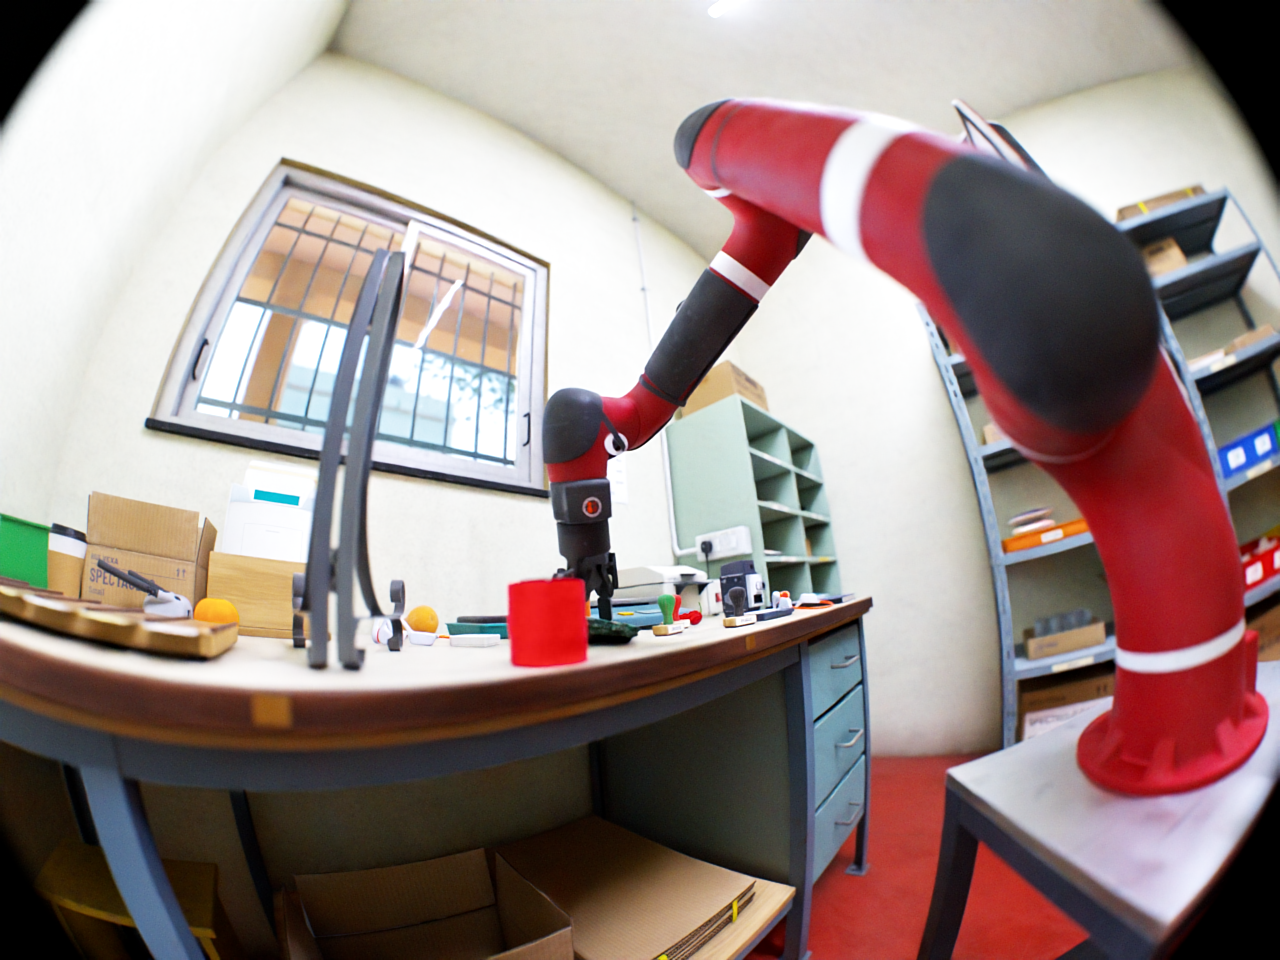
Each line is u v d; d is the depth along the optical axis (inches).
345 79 37.42
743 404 59.96
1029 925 10.02
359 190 39.57
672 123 64.28
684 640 20.80
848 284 77.04
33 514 9.04
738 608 26.40
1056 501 44.45
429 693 9.67
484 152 55.33
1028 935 9.06
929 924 7.73
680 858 25.66
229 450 25.63
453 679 11.01
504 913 16.07
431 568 36.89
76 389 13.78
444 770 10.20
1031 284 4.48
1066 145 35.21
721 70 52.37
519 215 57.38
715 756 30.93
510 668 13.62
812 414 81.21
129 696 4.13
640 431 24.71
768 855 24.93
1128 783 3.58
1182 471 4.60
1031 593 45.68
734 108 10.89
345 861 21.79
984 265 5.18
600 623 22.01
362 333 13.26
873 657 64.30
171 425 21.38
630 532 56.62
